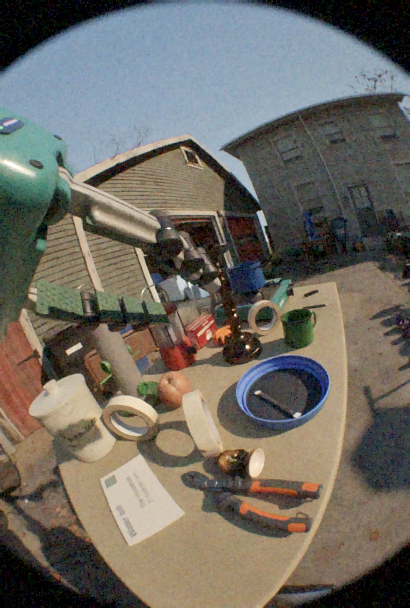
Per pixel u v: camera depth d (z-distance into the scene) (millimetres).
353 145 3205
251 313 538
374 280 2125
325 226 5450
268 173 5776
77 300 95
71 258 1872
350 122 2684
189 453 244
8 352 1198
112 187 2281
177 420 332
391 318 1192
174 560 64
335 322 456
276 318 552
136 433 295
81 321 93
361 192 4029
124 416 380
